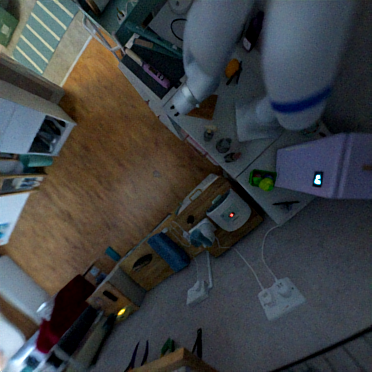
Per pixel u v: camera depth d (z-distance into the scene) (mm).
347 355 206
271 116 375
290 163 414
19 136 968
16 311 1623
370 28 232
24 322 1609
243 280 516
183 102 350
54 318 992
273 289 394
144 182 1385
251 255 590
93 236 1608
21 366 1351
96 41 1149
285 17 97
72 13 1112
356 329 220
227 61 219
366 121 360
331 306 271
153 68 450
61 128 1281
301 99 157
